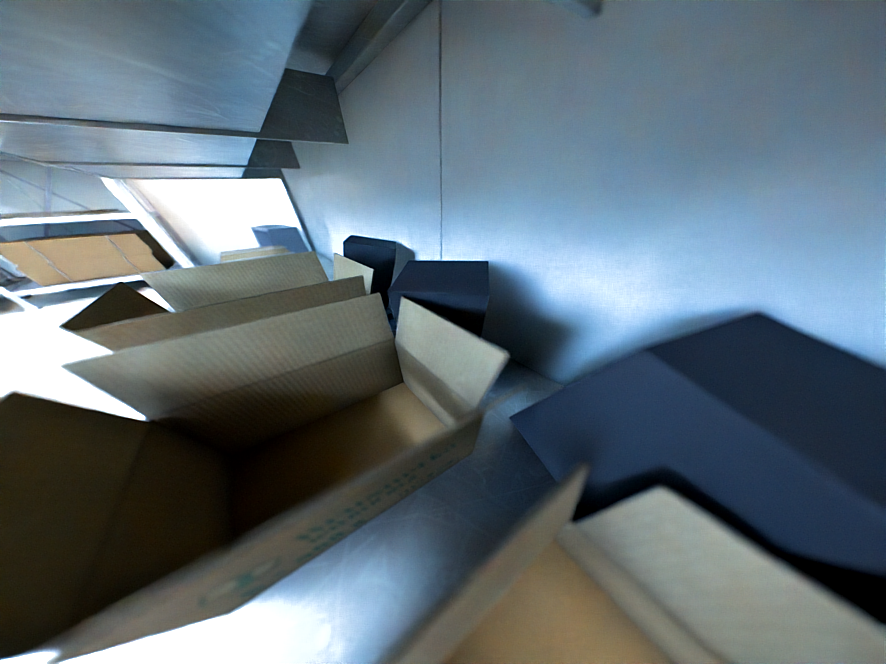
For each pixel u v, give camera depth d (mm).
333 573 231
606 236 279
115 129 396
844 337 187
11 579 120
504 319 489
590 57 220
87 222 1508
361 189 706
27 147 507
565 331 387
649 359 141
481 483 297
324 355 312
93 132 428
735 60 167
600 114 233
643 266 265
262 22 185
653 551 148
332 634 198
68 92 281
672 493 132
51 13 169
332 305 284
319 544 218
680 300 254
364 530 260
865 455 101
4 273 1425
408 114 424
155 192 1580
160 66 237
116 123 390
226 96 309
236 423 305
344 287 359
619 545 165
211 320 289
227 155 676
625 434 173
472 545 245
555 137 271
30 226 1408
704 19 169
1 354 914
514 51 262
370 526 263
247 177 1264
